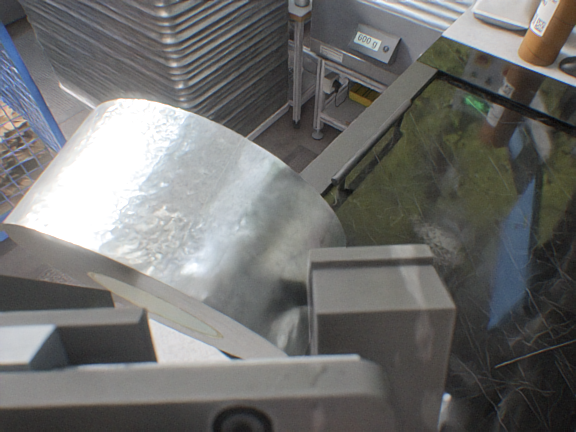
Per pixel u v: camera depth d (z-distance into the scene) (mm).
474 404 527
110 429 57
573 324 593
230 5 1448
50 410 56
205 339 251
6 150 1476
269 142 2215
